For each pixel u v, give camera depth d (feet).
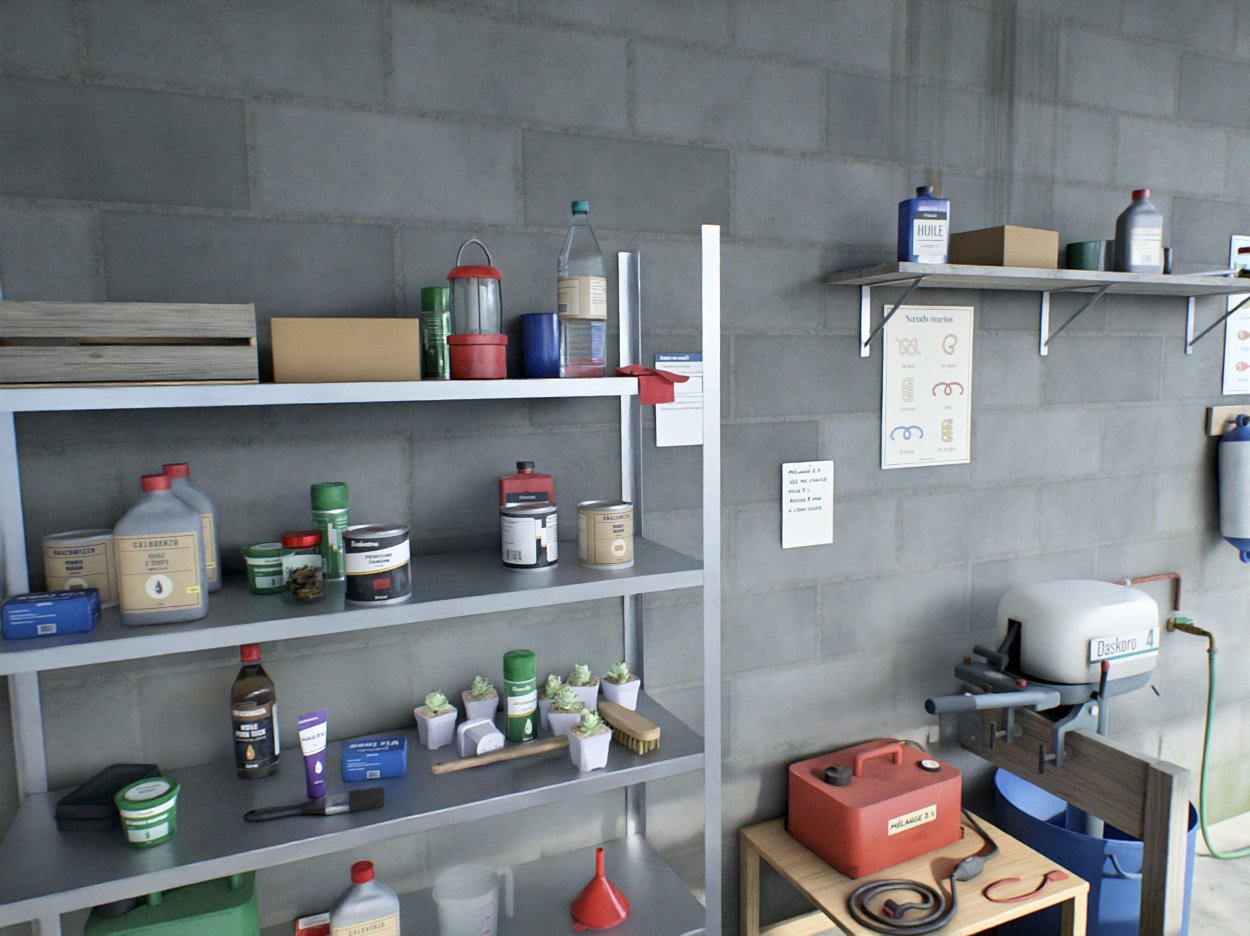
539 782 5.069
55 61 4.750
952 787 6.718
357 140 5.420
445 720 5.544
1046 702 6.586
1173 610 9.139
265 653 5.486
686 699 6.791
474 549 5.978
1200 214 8.717
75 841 4.496
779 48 6.578
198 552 4.311
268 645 5.489
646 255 6.294
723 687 6.922
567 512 6.233
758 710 7.082
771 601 7.032
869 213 7.063
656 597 6.596
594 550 5.320
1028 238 6.822
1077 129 7.918
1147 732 9.156
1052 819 8.338
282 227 5.292
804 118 6.727
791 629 7.140
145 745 5.256
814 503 7.091
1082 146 7.964
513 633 6.153
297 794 4.967
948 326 7.497
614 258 6.195
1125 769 6.517
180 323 4.067
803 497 7.041
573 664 6.366
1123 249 7.410
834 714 7.410
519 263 5.916
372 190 5.484
